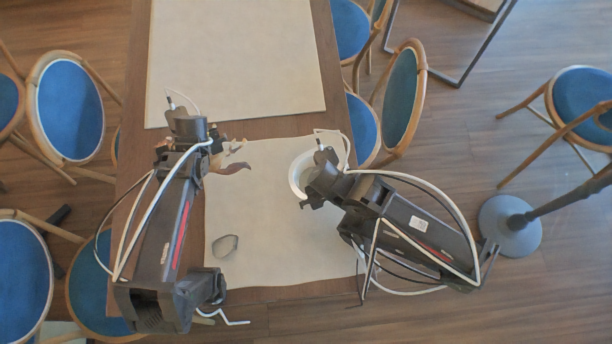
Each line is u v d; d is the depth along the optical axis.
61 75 1.099
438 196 1.786
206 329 1.577
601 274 1.647
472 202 1.774
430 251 0.615
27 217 1.061
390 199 0.647
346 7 1.588
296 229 0.979
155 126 1.087
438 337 1.560
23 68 2.076
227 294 0.921
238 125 1.092
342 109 1.109
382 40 2.019
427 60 2.074
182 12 1.242
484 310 1.597
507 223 1.669
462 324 1.578
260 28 1.215
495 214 1.715
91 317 1.145
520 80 2.025
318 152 0.786
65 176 1.749
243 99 1.117
